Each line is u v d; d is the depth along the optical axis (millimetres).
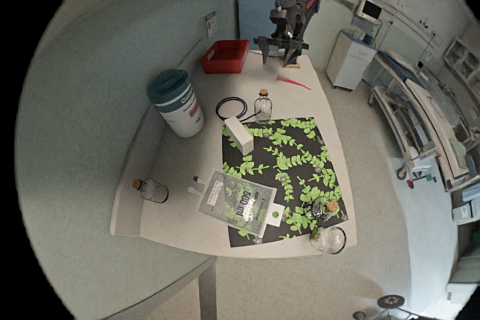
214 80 502
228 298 755
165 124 385
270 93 474
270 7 981
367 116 1741
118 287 118
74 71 71
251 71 537
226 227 278
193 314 625
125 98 222
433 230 925
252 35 1278
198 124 367
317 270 895
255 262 927
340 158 370
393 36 1221
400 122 1408
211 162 346
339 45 1507
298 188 325
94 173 148
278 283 845
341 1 1041
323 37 1598
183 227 268
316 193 321
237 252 255
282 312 707
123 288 130
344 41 1368
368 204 1164
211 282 811
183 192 305
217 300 734
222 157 352
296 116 430
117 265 147
